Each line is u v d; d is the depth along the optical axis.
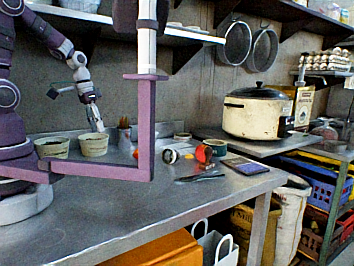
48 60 0.837
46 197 0.527
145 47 0.350
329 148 1.278
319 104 2.188
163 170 0.773
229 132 1.135
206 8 1.189
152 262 0.649
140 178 0.404
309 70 1.675
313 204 1.407
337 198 1.259
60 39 0.563
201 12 1.177
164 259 0.669
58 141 0.884
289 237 1.277
